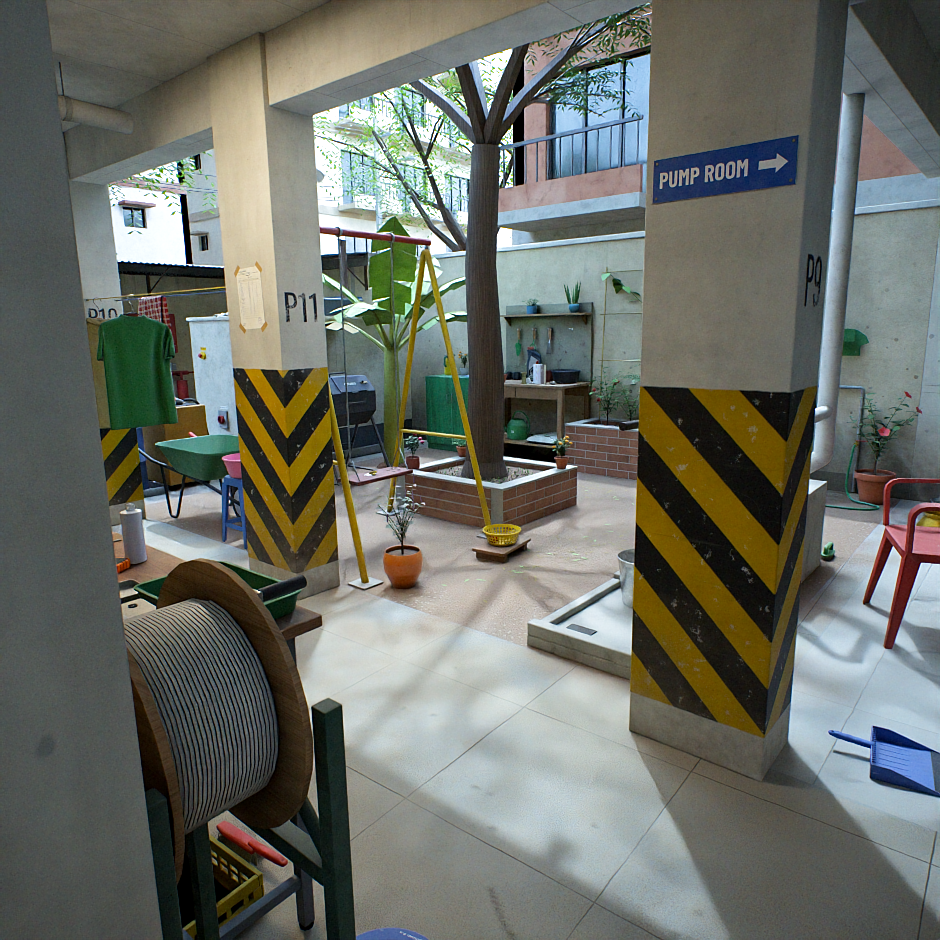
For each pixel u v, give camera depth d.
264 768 0.936
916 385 5.284
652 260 2.078
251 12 2.895
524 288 7.441
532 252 7.303
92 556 0.603
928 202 5.036
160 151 3.924
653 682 2.313
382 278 6.426
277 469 3.540
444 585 3.792
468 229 5.031
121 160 4.126
